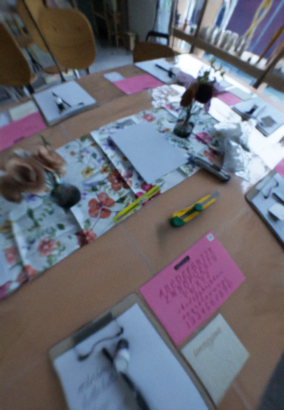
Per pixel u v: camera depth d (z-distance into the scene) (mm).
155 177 272
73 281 206
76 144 306
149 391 149
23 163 119
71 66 688
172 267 218
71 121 341
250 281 211
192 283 209
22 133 323
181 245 233
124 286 207
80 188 265
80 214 245
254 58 1163
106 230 236
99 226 238
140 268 217
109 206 253
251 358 168
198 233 241
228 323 187
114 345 170
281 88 1036
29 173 126
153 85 425
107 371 156
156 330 182
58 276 207
